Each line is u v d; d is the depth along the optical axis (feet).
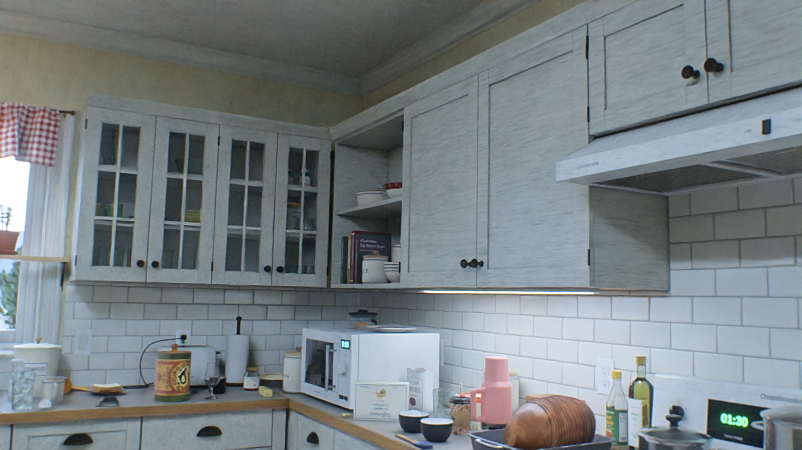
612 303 7.248
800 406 4.589
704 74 5.217
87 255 9.423
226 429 9.298
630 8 5.919
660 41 5.642
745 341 5.896
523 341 8.454
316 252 11.147
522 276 6.917
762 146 4.484
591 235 6.172
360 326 9.983
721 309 6.124
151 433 8.814
